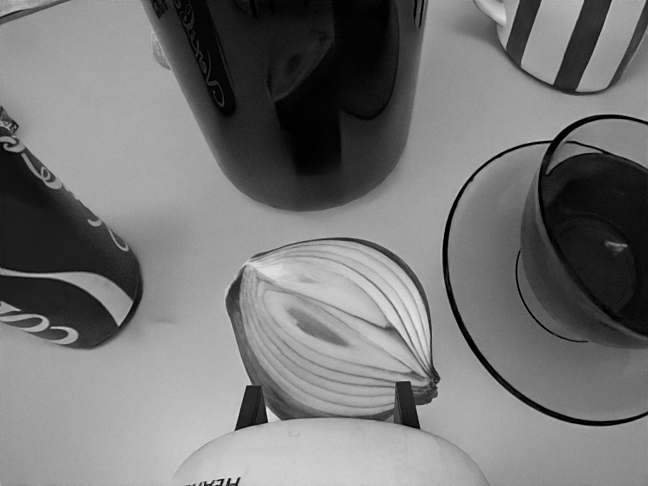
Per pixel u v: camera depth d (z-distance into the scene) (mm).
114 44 290
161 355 193
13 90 284
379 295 144
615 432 162
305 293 155
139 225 222
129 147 245
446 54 258
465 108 239
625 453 157
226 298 158
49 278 139
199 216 222
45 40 307
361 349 147
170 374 189
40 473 171
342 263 147
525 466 161
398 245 207
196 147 241
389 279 143
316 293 153
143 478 170
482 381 178
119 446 176
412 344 145
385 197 218
